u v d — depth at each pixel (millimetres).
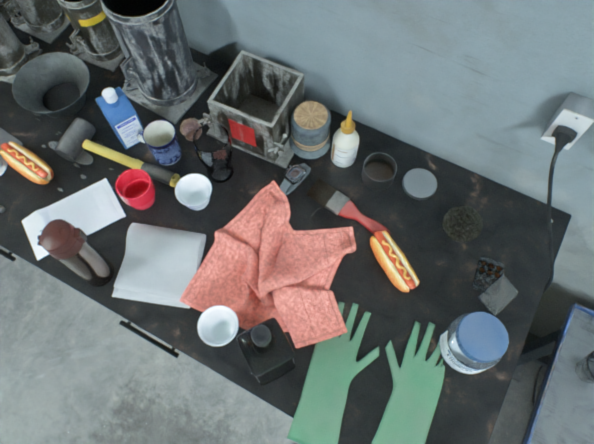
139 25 1086
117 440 1761
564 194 1168
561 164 1094
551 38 862
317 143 1208
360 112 1294
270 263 1135
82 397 1819
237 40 1303
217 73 1395
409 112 1199
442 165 1269
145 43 1137
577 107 916
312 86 1305
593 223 1202
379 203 1229
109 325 1923
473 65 990
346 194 1240
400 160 1277
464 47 966
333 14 1063
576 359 1347
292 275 1111
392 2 963
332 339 1092
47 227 960
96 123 1333
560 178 1131
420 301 1129
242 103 1343
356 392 1053
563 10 812
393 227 1202
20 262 2030
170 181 1234
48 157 1292
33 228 1207
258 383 1062
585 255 1323
